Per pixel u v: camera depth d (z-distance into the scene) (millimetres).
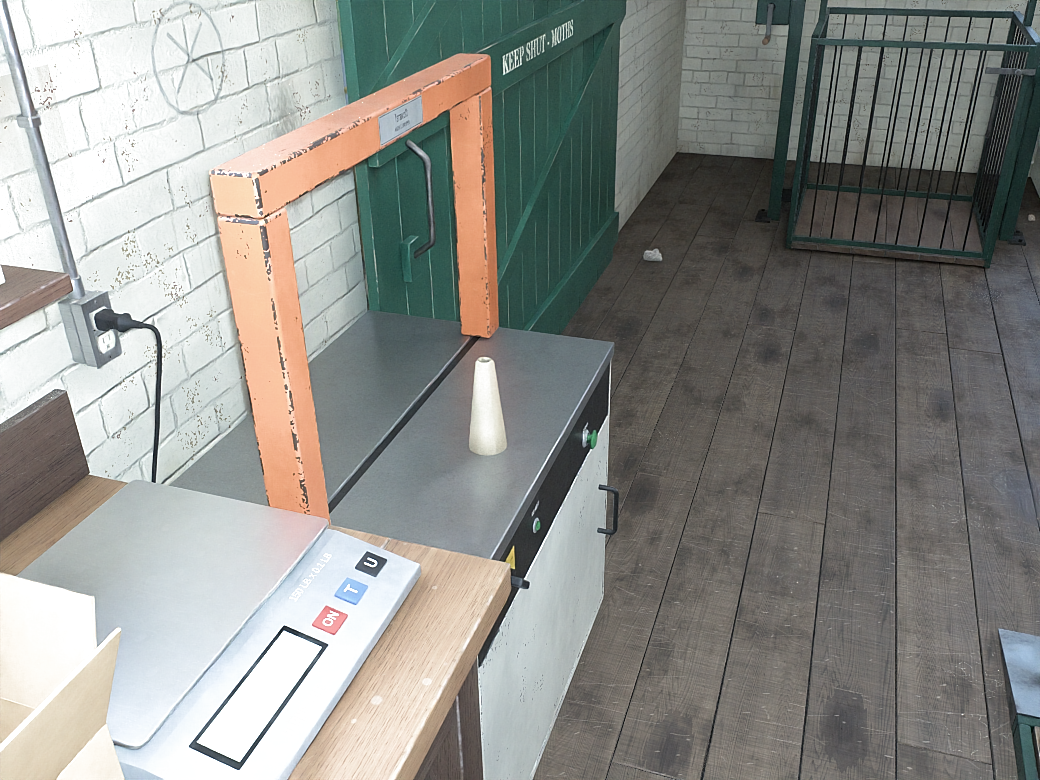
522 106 3005
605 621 2430
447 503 1535
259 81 1796
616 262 4577
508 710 1651
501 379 1897
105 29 1414
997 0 5269
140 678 1009
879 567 2591
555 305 3615
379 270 2219
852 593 2502
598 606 2326
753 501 2866
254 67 1775
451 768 1347
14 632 805
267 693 1030
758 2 4559
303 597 1153
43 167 1314
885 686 2222
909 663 2283
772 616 2433
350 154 1364
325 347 2182
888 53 5570
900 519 2775
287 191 1223
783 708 2171
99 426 1523
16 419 1343
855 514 2799
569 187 3655
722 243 4770
